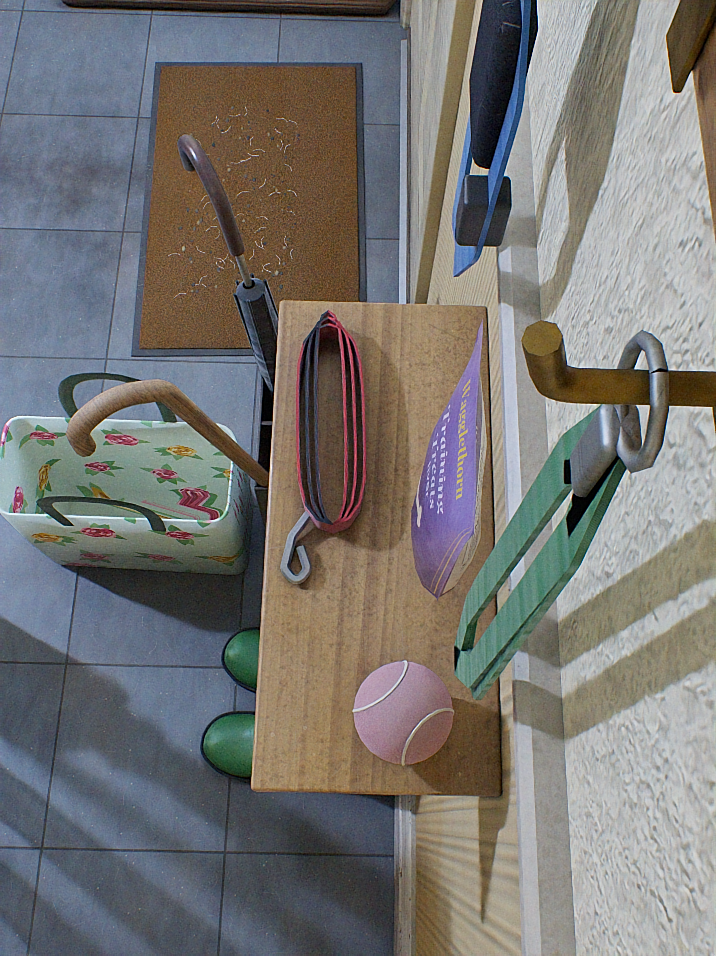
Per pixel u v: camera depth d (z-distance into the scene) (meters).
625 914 0.348
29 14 2.130
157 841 1.512
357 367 0.722
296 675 0.643
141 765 1.553
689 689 0.289
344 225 1.934
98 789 1.538
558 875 0.430
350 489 0.692
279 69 2.078
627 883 0.346
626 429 0.213
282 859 1.505
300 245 1.914
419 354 0.733
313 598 0.662
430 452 0.600
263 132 2.015
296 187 1.966
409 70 2.034
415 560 0.658
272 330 1.191
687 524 0.294
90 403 0.815
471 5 0.890
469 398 0.533
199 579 1.667
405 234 1.932
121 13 2.136
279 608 0.659
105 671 1.607
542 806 0.441
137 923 1.468
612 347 0.385
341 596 0.663
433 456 0.589
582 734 0.417
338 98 2.052
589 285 0.425
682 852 0.291
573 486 0.240
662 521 0.318
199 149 0.995
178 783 1.544
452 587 0.660
